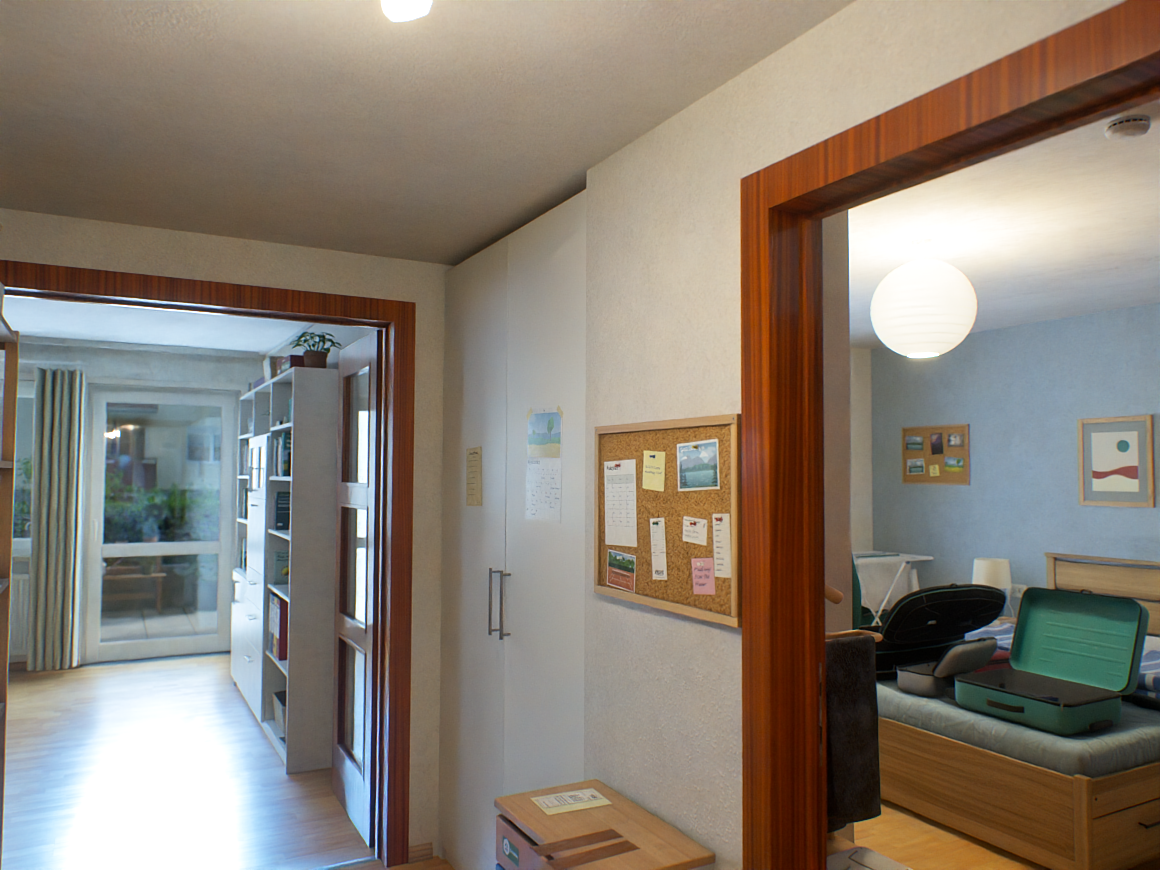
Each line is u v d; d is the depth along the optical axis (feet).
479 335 10.079
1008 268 13.314
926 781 11.963
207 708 17.627
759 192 5.583
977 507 19.039
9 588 8.493
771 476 5.442
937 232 11.367
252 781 13.470
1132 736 10.745
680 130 6.453
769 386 5.461
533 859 6.101
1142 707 12.002
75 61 5.717
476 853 9.769
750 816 5.509
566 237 8.201
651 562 6.586
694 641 6.143
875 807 7.729
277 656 14.902
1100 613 12.068
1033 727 11.025
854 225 11.067
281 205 8.772
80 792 12.972
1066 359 17.349
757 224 5.593
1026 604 12.837
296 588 13.968
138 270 9.498
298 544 14.008
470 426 10.258
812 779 5.470
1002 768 10.961
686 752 6.193
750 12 5.070
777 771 5.382
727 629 5.821
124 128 6.827
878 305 11.573
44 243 9.081
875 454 21.607
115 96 6.246
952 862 10.765
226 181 8.057
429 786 10.874
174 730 16.113
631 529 6.843
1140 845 10.501
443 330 11.177
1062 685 11.839
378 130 6.842
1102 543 16.632
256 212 9.012
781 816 5.384
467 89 6.104
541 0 4.953
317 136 6.970
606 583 7.169
